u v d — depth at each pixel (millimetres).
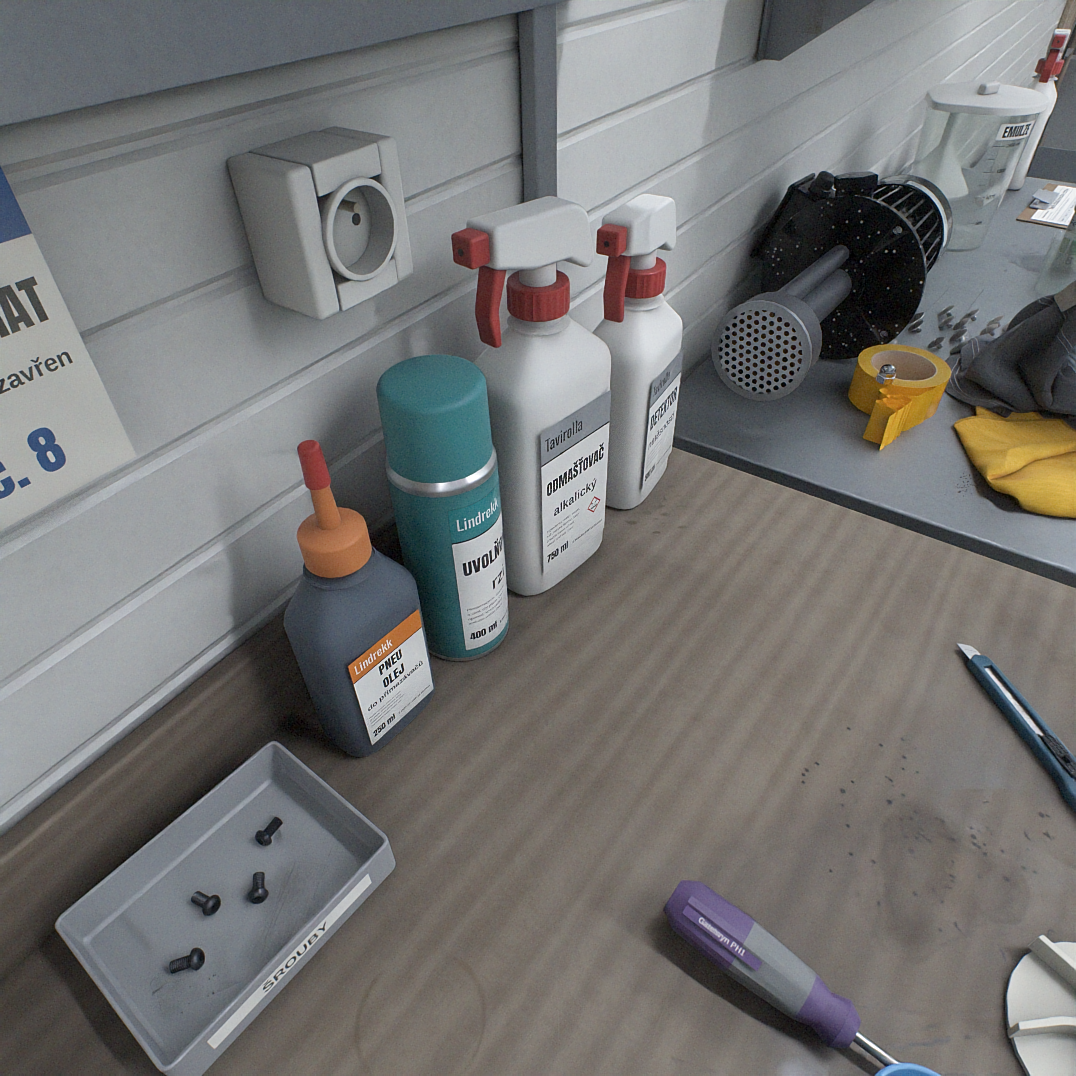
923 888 394
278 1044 346
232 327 358
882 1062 328
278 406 399
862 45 990
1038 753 448
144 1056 343
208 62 284
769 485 651
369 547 385
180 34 272
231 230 339
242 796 430
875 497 699
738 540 598
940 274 1073
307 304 348
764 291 894
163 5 264
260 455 401
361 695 417
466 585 461
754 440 771
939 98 1031
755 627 530
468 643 497
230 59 291
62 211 280
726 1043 343
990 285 1043
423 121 410
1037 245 1148
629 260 494
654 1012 353
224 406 371
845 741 460
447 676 502
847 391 840
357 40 334
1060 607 540
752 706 480
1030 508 674
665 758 453
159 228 312
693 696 487
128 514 349
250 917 385
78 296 295
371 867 382
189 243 325
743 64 718
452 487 411
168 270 322
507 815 428
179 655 406
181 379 346
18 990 364
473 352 526
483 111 445
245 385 377
